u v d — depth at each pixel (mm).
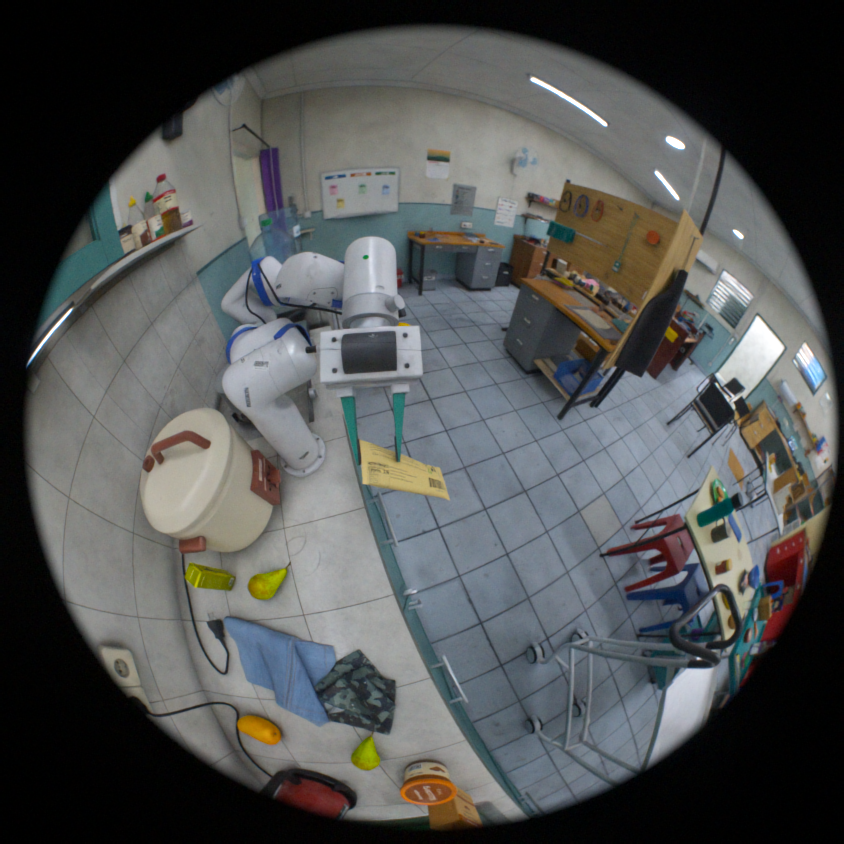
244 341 360
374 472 277
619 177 1908
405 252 2756
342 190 1763
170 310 463
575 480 1502
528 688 718
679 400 2256
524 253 2942
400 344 273
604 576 1098
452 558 1189
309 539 448
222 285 870
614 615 931
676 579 989
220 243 765
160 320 415
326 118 894
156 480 236
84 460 127
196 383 653
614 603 981
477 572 1147
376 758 138
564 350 1973
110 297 167
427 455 1552
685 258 636
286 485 512
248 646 269
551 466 1559
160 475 242
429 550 1209
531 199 2294
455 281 3312
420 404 1795
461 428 1694
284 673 236
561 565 1163
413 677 298
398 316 295
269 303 444
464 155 1718
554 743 345
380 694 254
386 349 250
